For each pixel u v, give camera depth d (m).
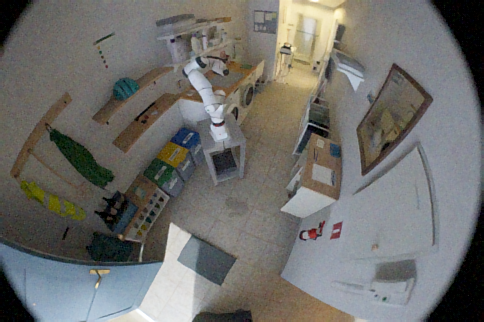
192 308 1.003
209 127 1.399
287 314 0.897
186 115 1.865
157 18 0.856
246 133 2.422
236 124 1.407
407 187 0.271
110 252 0.931
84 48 0.472
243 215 1.675
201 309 1.002
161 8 0.806
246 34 2.501
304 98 3.039
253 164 2.077
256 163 2.084
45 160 0.468
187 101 1.626
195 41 1.267
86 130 0.793
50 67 0.293
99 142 0.951
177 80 1.566
